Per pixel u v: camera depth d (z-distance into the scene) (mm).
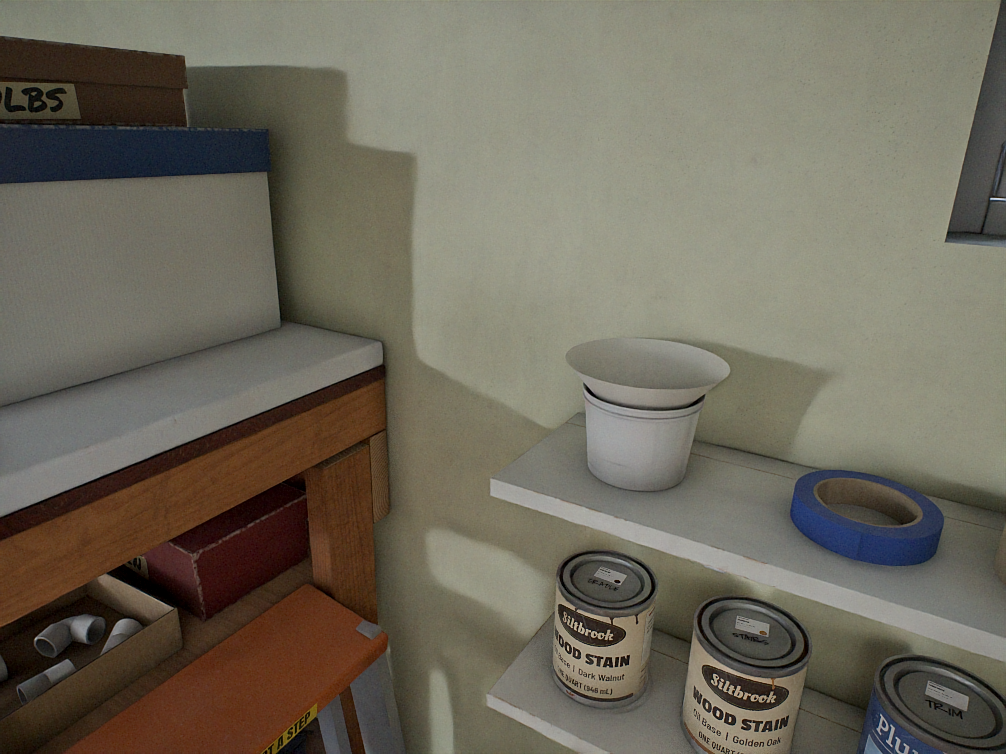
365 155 875
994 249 564
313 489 907
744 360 696
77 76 758
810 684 757
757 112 627
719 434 731
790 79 606
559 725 700
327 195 927
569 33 696
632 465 622
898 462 647
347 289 956
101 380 773
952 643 475
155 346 827
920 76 558
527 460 688
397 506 1026
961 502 628
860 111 585
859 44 573
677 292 712
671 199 689
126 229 769
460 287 855
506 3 722
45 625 883
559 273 778
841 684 738
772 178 636
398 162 851
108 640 820
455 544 985
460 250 839
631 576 740
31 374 714
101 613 907
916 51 554
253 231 917
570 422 781
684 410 601
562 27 698
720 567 552
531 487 636
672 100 663
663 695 741
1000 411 593
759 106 625
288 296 1023
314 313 1004
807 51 593
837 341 645
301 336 952
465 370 887
